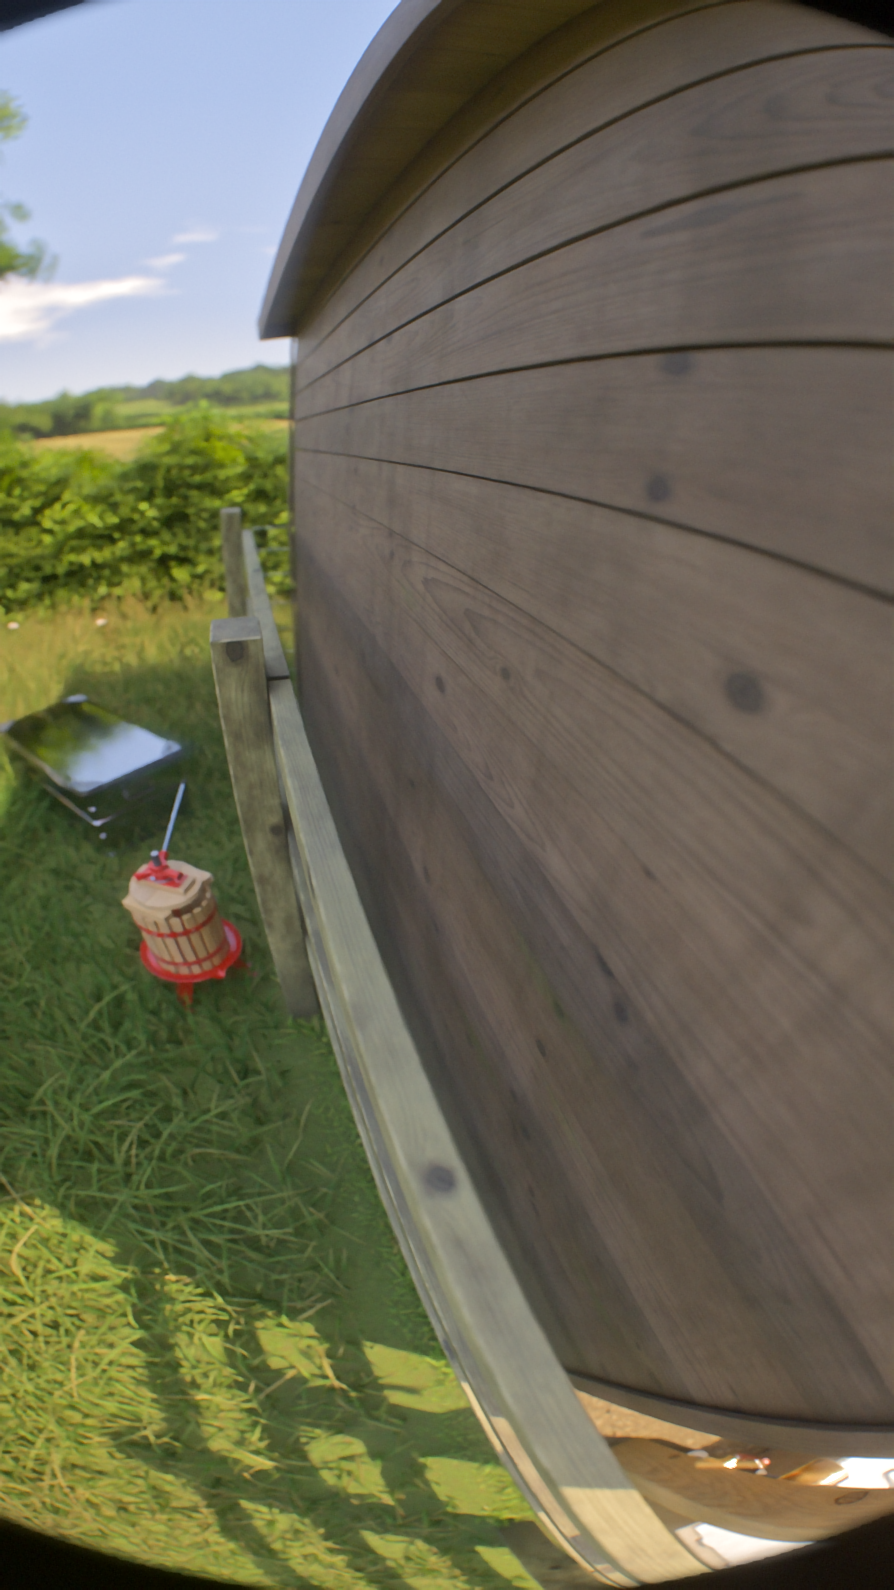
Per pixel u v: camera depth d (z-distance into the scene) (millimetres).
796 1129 268
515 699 564
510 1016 714
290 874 1192
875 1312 170
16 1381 441
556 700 491
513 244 363
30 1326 597
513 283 391
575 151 238
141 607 3490
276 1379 657
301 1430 537
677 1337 353
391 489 852
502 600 560
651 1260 414
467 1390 486
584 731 457
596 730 441
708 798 335
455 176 405
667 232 221
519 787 590
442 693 773
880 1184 204
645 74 128
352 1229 1022
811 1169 251
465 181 390
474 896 777
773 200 149
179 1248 923
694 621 319
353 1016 445
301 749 792
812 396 199
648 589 352
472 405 529
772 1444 157
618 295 283
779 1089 285
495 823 670
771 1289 257
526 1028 669
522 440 452
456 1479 427
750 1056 311
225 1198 976
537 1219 718
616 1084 468
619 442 337
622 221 247
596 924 478
